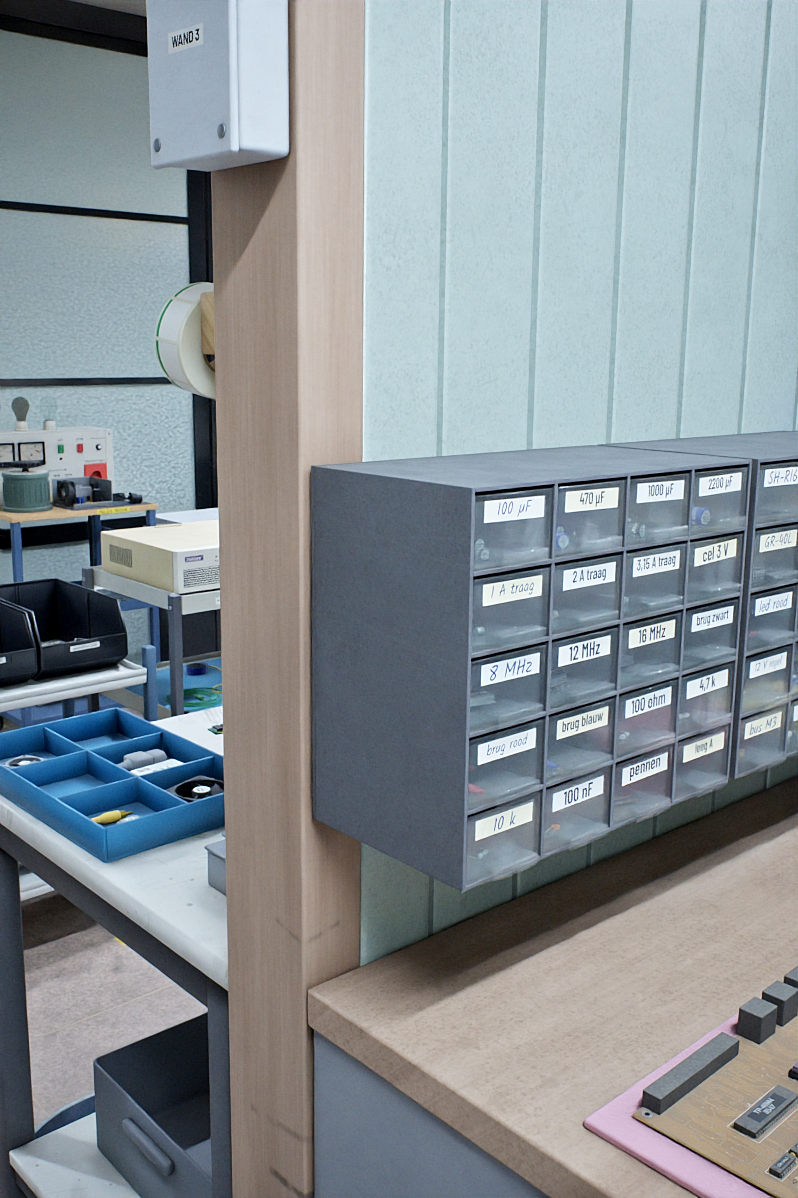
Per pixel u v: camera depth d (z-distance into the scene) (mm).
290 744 825
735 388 1097
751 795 1238
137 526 4491
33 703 2482
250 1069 925
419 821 739
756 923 955
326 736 802
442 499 685
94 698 3077
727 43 1005
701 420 1069
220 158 740
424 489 696
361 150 766
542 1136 695
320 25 730
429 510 695
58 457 3979
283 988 873
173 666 2728
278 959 873
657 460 838
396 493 715
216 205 808
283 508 795
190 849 1152
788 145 1090
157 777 1272
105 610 2730
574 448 928
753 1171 653
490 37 826
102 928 2731
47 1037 2302
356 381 794
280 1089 895
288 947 861
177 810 1164
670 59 959
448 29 801
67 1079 2172
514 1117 711
